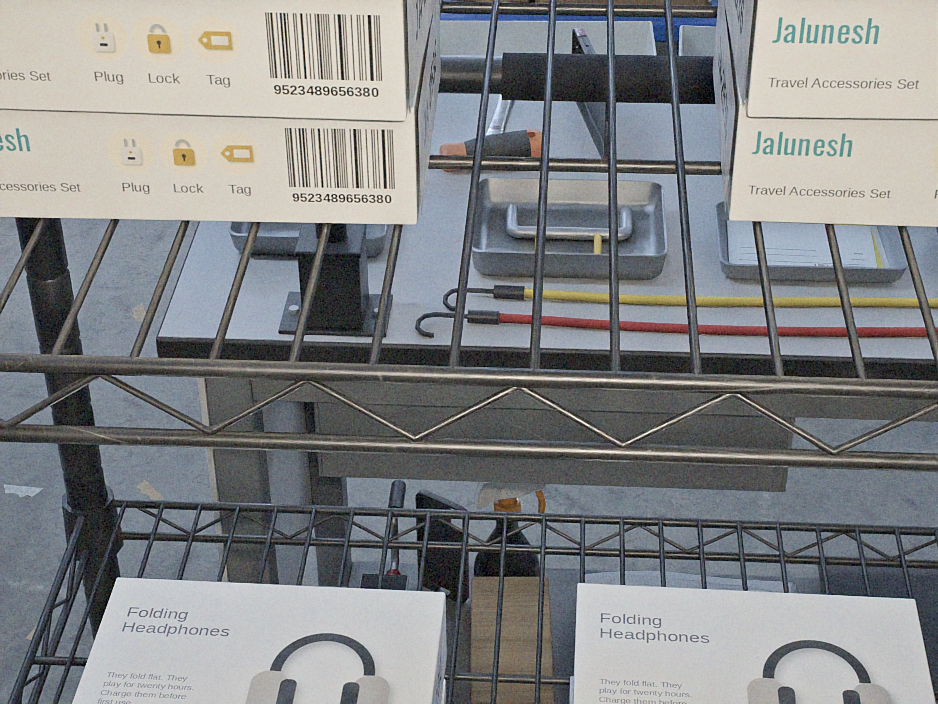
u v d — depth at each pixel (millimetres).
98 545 1131
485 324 1433
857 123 573
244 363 532
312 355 1421
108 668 808
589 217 1566
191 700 791
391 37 546
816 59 550
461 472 1574
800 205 592
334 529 2170
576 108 1750
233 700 791
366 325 1426
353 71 554
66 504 1123
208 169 588
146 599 846
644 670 804
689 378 523
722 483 1562
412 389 1475
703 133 1704
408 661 810
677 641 819
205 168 588
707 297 1449
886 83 554
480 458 1563
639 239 1534
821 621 830
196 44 552
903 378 1398
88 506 1118
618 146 1684
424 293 1472
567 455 542
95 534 1126
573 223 1557
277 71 556
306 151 583
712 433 1530
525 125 1721
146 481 2696
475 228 1511
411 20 556
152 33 551
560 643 2120
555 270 1480
